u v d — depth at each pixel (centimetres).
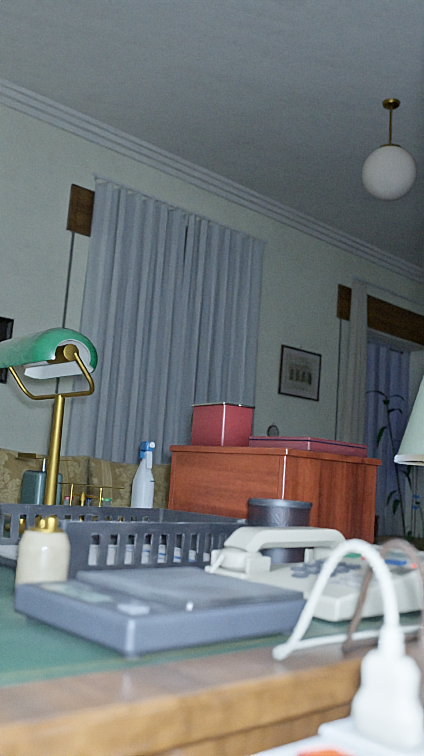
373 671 35.6
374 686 35.4
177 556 96.3
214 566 73.3
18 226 439.8
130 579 57.1
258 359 578.3
